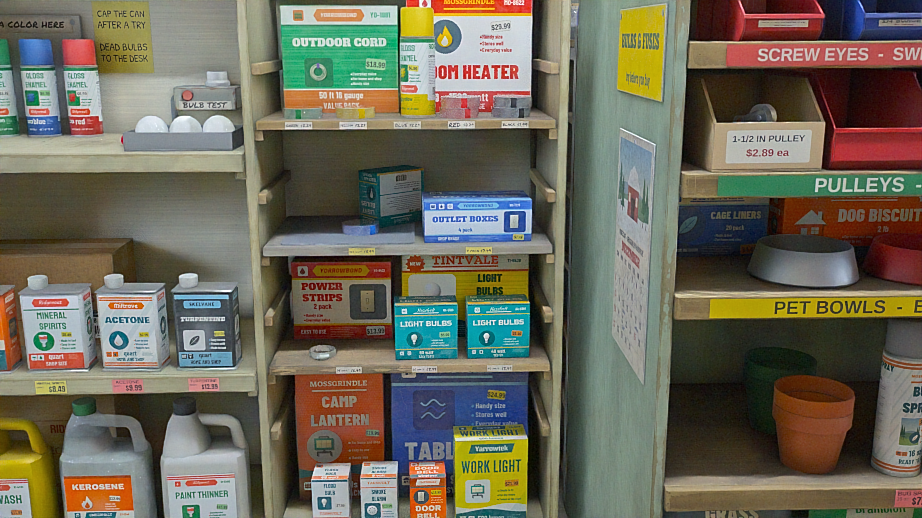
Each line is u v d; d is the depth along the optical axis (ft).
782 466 4.618
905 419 4.441
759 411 4.982
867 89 4.687
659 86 4.133
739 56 3.909
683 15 3.895
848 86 4.884
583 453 6.366
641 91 4.481
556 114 5.701
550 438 6.136
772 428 4.968
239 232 6.903
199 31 6.558
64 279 6.332
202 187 6.816
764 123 4.006
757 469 4.586
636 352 4.656
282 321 6.603
